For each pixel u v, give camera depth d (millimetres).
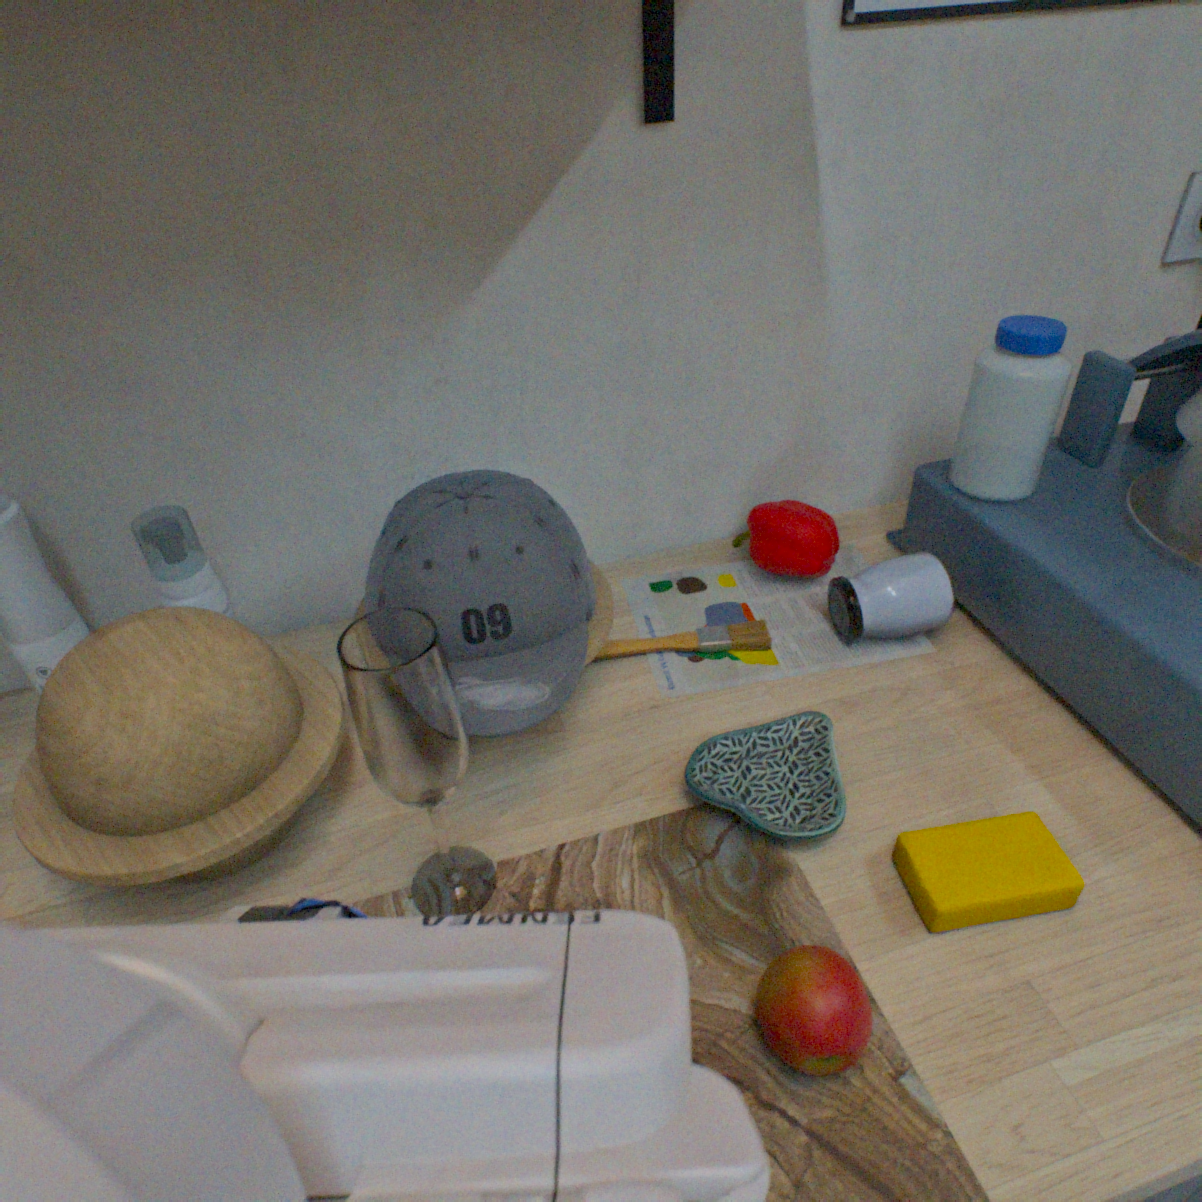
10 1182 60
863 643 742
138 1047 82
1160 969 496
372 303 660
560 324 715
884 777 621
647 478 832
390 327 675
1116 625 595
